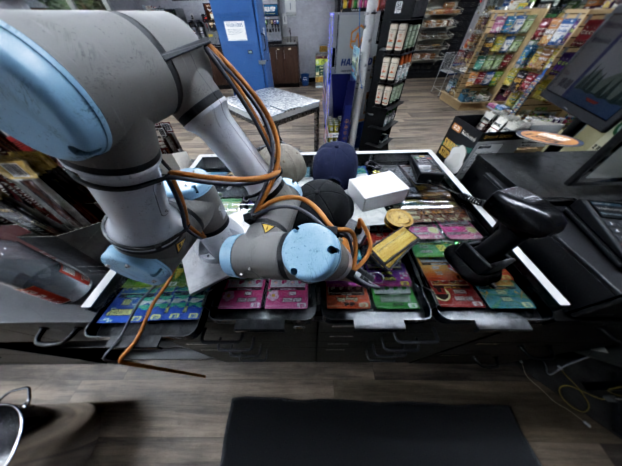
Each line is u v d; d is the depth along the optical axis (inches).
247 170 10.29
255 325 16.33
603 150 17.12
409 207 26.29
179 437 38.51
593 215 17.15
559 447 36.58
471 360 38.51
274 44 191.00
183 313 17.47
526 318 17.19
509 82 106.47
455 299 17.84
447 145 31.72
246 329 16.16
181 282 19.45
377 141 89.84
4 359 38.57
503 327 15.79
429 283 19.09
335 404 40.79
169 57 6.61
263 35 118.04
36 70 4.03
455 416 39.22
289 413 40.05
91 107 4.79
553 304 16.60
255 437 38.00
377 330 16.01
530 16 119.25
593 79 24.40
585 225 17.57
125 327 16.01
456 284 18.94
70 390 43.88
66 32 4.59
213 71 206.92
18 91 4.13
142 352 44.99
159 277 11.44
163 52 6.52
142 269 10.69
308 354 34.71
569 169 23.27
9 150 16.90
